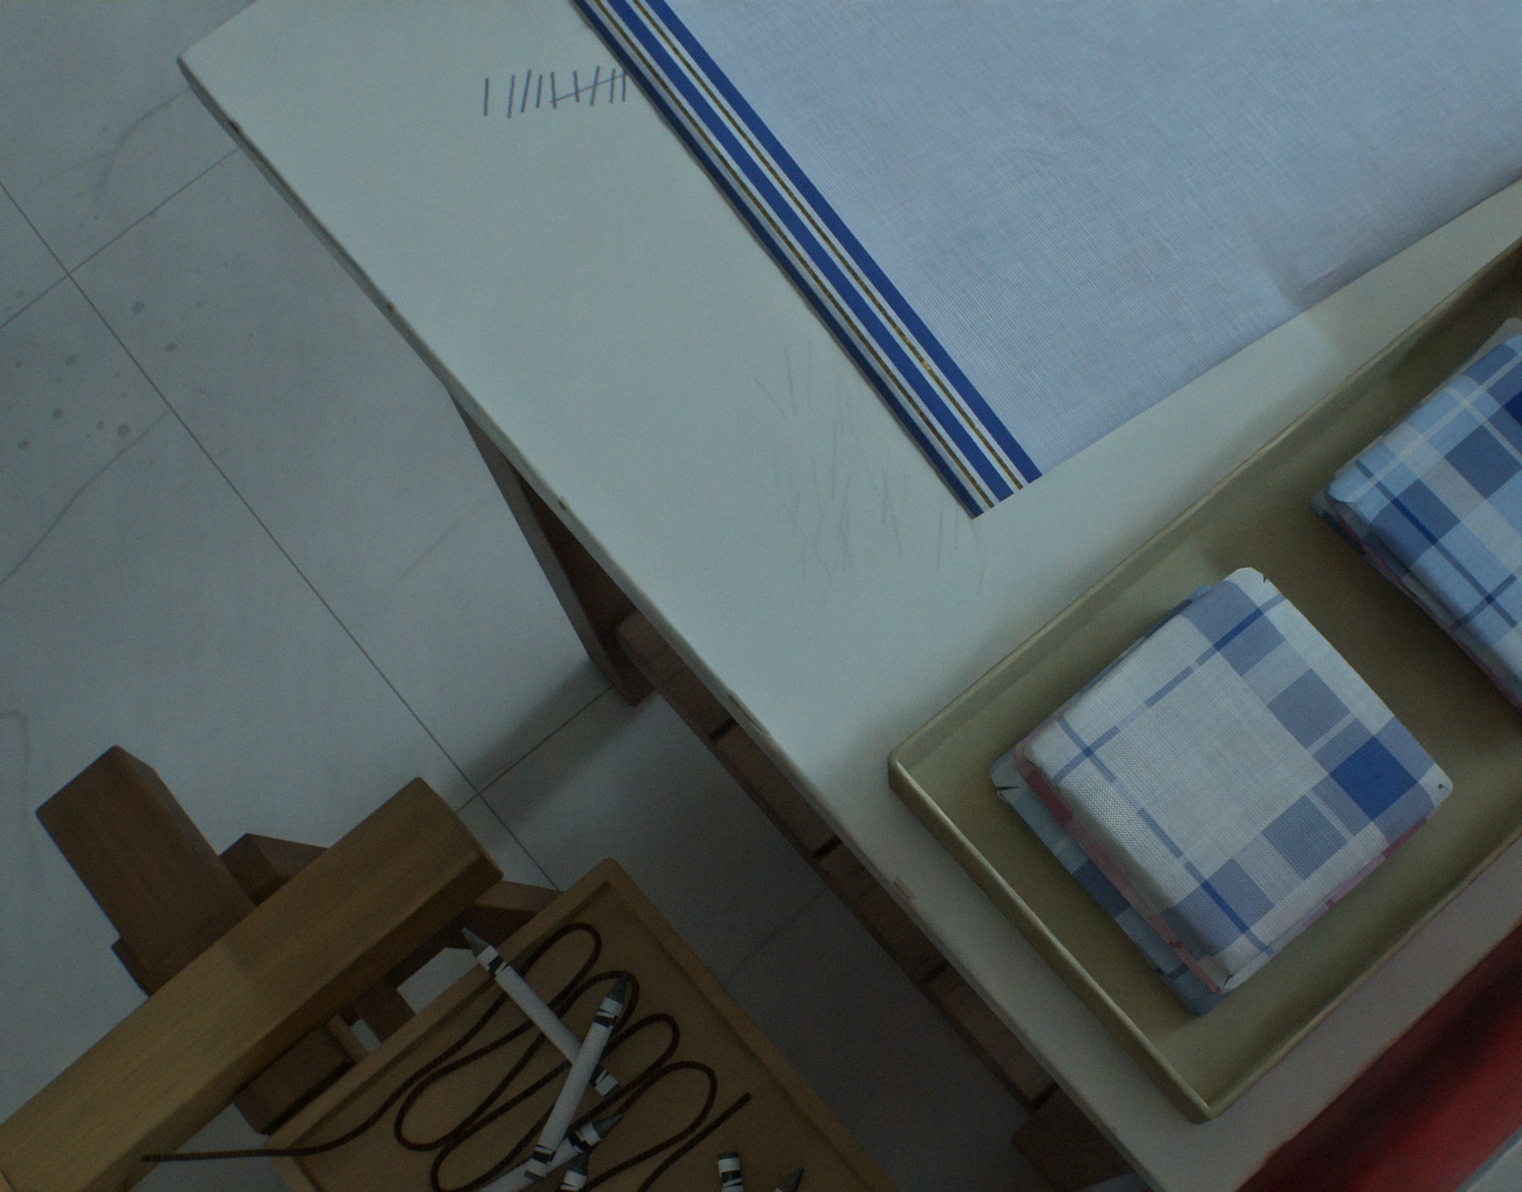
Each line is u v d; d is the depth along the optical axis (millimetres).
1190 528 601
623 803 1355
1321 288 640
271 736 1358
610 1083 737
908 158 648
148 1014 709
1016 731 594
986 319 633
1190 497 619
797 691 598
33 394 1422
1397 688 602
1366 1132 635
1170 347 632
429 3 660
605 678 1378
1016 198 645
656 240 637
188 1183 1276
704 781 1361
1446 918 587
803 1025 1320
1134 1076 572
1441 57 667
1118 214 645
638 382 623
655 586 606
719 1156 727
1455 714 601
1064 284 637
